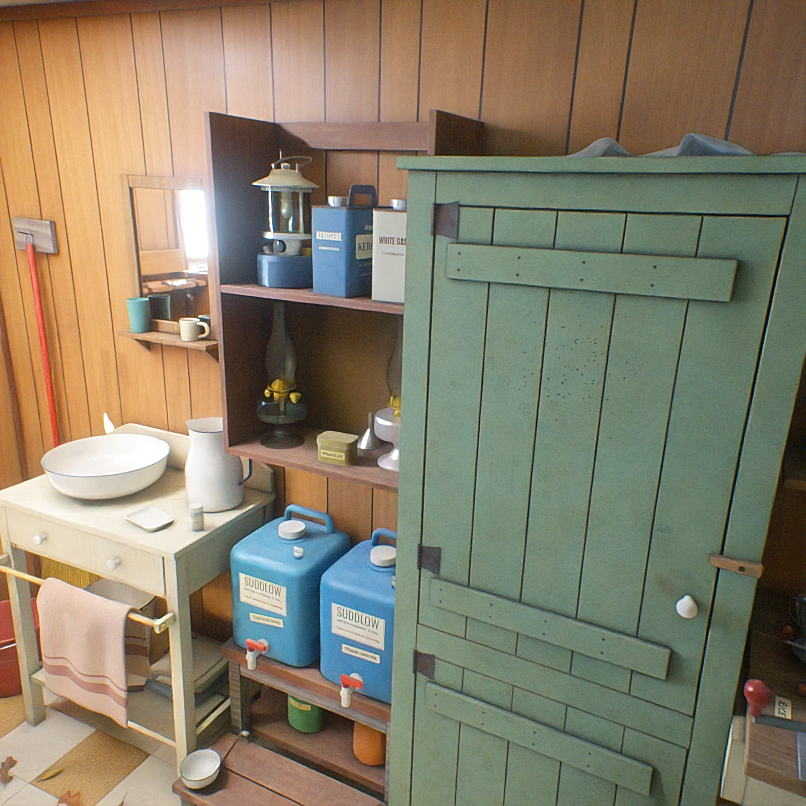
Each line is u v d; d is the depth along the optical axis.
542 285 1.149
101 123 2.054
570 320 1.155
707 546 1.153
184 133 1.933
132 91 1.974
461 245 1.194
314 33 1.687
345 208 1.488
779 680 1.261
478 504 1.326
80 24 1.993
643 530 1.194
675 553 1.180
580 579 1.274
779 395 1.047
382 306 1.493
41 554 2.039
